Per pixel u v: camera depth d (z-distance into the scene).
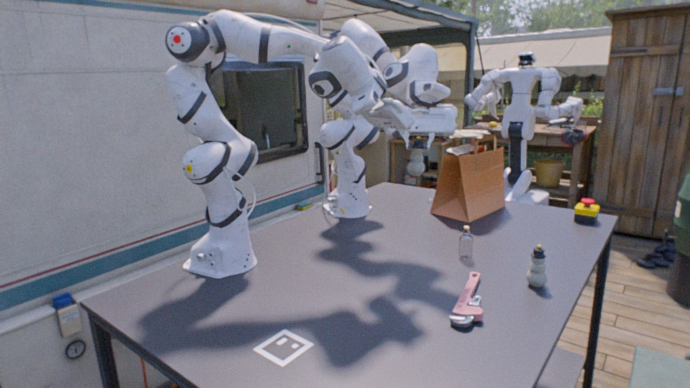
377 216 1.734
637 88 3.304
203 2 1.936
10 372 1.494
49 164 1.569
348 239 1.504
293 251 1.420
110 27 1.675
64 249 1.646
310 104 2.643
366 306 1.066
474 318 0.973
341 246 1.445
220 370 0.853
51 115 1.554
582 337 2.300
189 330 0.994
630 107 3.357
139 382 1.890
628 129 3.397
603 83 8.004
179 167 1.989
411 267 1.269
